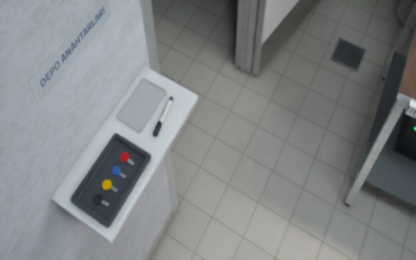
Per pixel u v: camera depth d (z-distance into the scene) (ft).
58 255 4.291
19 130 3.125
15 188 3.312
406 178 7.014
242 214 7.541
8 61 2.798
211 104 8.734
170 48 9.505
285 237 7.327
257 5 7.749
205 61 9.308
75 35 3.325
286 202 7.648
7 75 2.832
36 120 3.260
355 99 8.768
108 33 3.739
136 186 3.848
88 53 3.572
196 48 9.499
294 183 7.834
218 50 9.464
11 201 3.322
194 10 10.096
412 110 5.228
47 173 3.631
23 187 3.398
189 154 8.155
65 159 3.807
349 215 7.516
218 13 10.039
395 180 6.998
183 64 9.271
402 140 7.007
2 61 2.751
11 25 2.717
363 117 8.545
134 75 4.439
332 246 7.242
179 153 8.167
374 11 10.028
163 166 6.195
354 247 7.230
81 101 3.722
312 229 7.394
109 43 3.808
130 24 4.020
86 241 4.757
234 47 9.504
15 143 3.134
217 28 9.798
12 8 2.677
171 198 7.064
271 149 8.195
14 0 2.669
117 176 3.884
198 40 9.618
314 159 8.079
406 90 5.294
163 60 9.332
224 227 7.424
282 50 9.448
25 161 3.310
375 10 10.044
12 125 3.040
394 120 5.666
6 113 2.945
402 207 7.583
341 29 9.750
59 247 4.253
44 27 2.993
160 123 4.133
